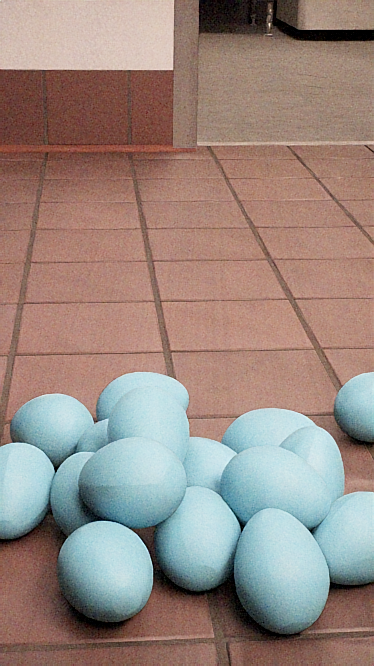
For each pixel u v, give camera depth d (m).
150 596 0.704
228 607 0.694
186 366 1.067
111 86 2.008
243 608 0.693
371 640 0.664
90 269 1.359
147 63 2.000
